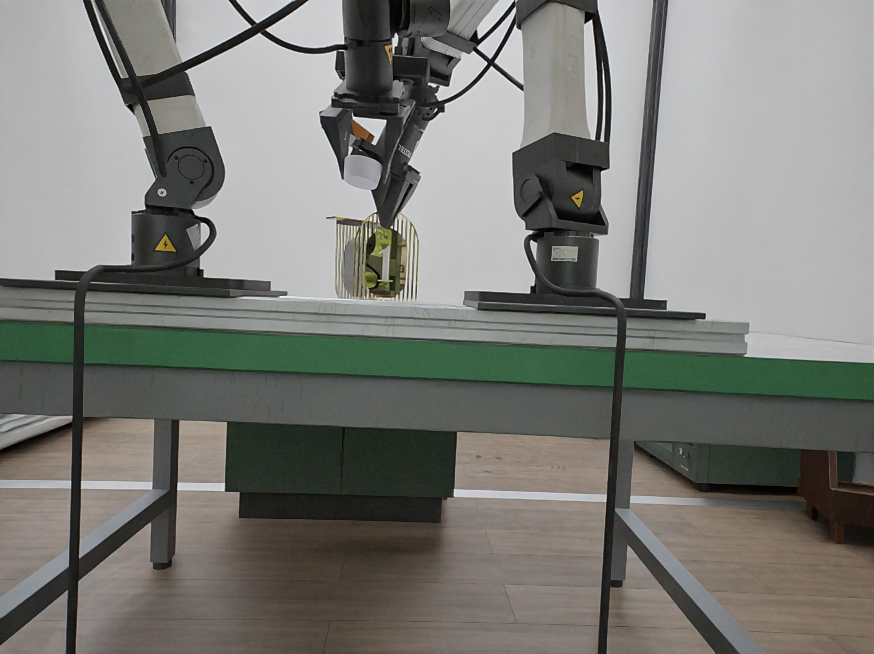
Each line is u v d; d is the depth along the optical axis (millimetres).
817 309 871
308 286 1562
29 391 490
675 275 1360
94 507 1948
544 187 550
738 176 1109
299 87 1529
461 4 704
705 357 485
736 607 1504
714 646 1016
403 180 820
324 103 1532
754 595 1573
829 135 868
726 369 486
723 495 2381
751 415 499
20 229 1017
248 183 1543
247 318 491
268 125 1534
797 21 962
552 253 548
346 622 1339
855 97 822
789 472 2383
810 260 892
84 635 1261
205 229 1549
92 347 478
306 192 1546
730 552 1834
